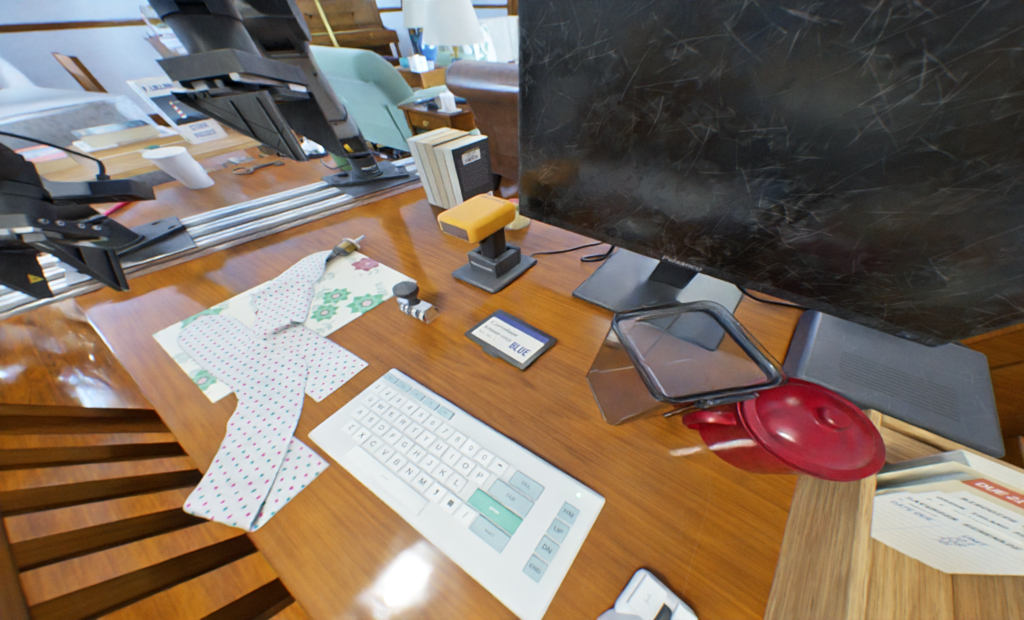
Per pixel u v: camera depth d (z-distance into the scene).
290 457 0.334
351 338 0.452
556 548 0.264
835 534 0.242
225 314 0.487
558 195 0.418
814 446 0.237
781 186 0.272
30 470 0.959
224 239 0.604
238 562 0.796
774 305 0.486
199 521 0.362
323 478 0.321
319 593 0.259
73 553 0.268
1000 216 0.217
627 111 0.290
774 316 0.470
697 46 0.230
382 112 2.181
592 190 0.382
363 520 0.295
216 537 0.833
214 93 0.274
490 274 0.516
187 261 0.590
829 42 0.196
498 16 4.950
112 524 0.306
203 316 0.484
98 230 0.362
